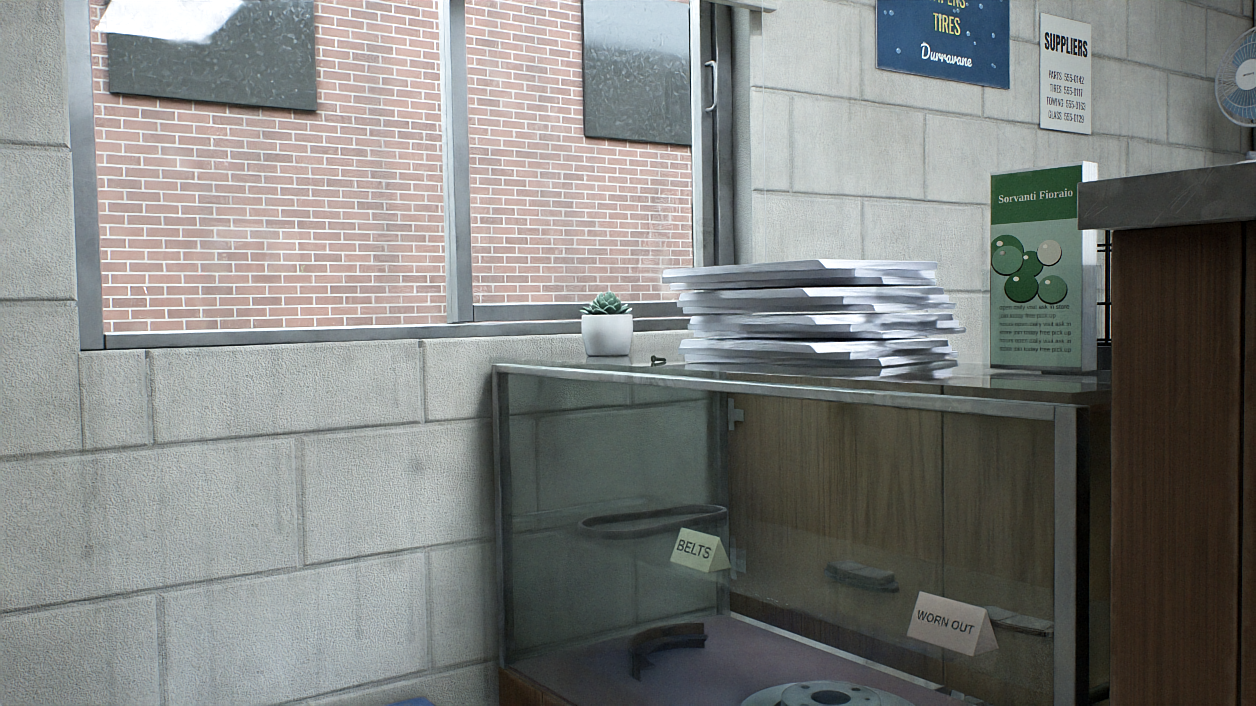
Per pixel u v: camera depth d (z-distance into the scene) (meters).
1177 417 0.787
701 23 2.065
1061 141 2.629
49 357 1.384
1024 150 2.546
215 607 1.513
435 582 1.705
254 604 1.544
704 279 1.384
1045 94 2.578
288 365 1.561
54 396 1.389
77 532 1.409
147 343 1.505
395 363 1.655
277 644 1.565
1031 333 1.096
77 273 1.451
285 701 1.575
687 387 1.289
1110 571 0.840
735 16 2.083
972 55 2.417
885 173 2.271
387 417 1.650
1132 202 0.763
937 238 2.374
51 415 1.387
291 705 1.582
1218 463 0.764
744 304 1.358
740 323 1.363
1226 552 0.762
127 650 1.448
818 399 1.103
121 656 1.444
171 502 1.475
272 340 1.604
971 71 2.417
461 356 1.718
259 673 1.551
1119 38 2.757
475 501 1.742
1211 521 0.770
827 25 2.160
